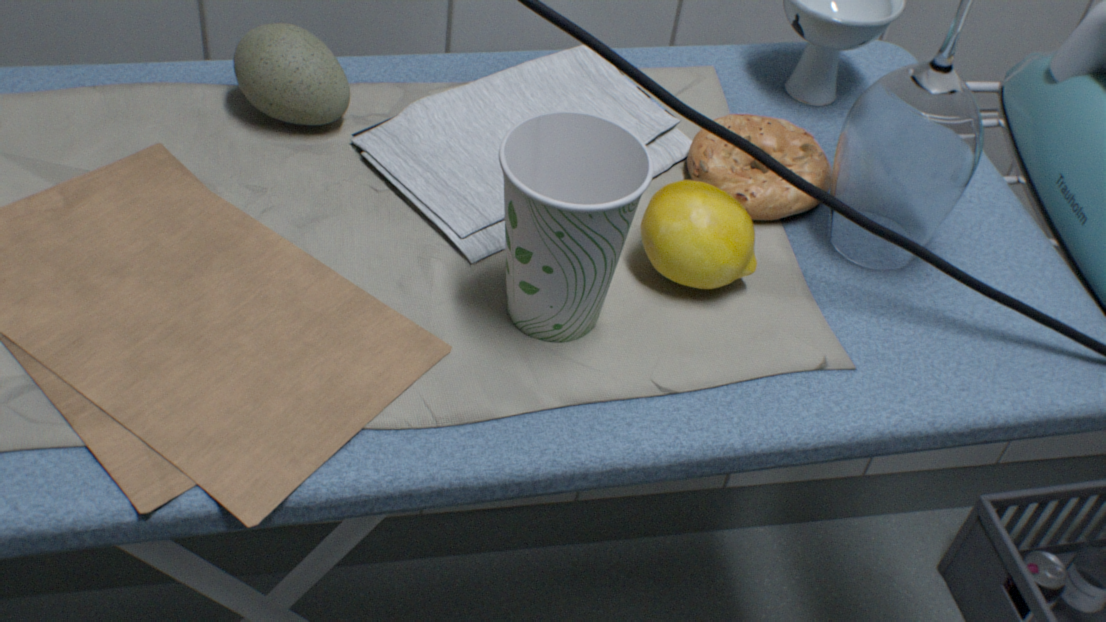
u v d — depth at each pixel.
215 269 0.683
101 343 0.636
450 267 0.709
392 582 1.565
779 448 0.649
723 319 0.702
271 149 0.766
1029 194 0.845
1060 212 0.810
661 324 0.694
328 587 1.550
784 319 0.707
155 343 0.640
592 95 0.829
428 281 0.699
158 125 0.770
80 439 0.594
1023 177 0.856
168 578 1.522
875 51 0.930
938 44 1.130
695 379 0.666
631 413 0.646
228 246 0.697
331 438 0.609
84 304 0.654
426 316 0.679
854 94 0.885
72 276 0.667
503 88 0.817
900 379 0.686
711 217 0.679
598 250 0.619
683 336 0.689
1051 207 0.821
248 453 0.597
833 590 1.630
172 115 0.779
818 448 0.656
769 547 1.668
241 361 0.637
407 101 0.817
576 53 0.849
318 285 0.683
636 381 0.660
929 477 1.679
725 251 0.680
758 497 1.636
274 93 0.749
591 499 1.567
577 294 0.643
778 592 1.618
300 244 0.709
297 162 0.760
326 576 1.561
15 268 0.666
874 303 0.728
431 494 0.608
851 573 1.653
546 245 0.615
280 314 0.664
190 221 0.708
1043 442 1.665
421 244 0.720
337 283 0.686
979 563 1.572
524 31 1.038
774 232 0.762
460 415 0.630
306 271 0.689
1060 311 0.742
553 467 0.619
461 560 1.600
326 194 0.742
